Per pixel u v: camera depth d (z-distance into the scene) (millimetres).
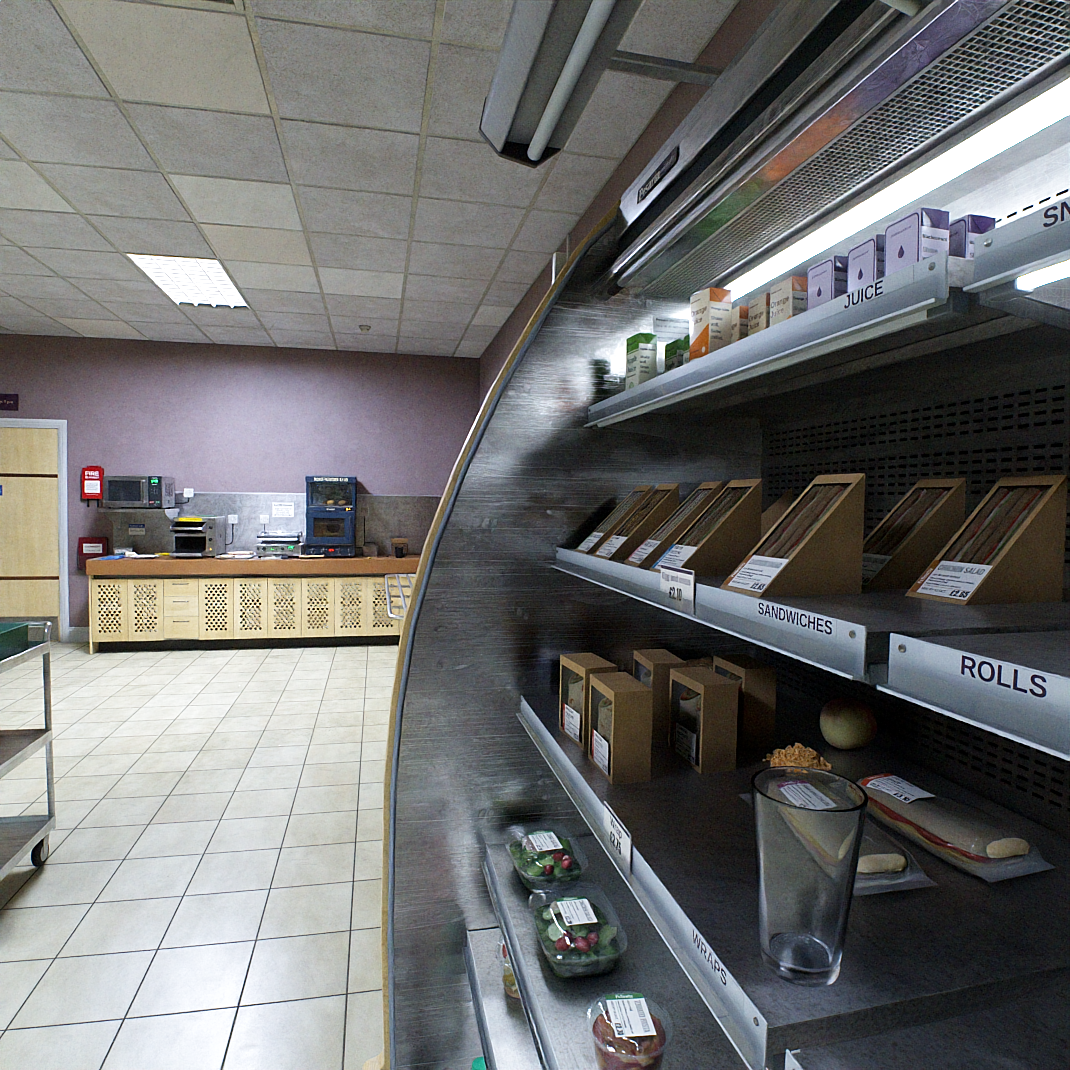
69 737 3890
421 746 1247
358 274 4573
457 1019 1284
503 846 1278
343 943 2123
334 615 6978
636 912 1071
